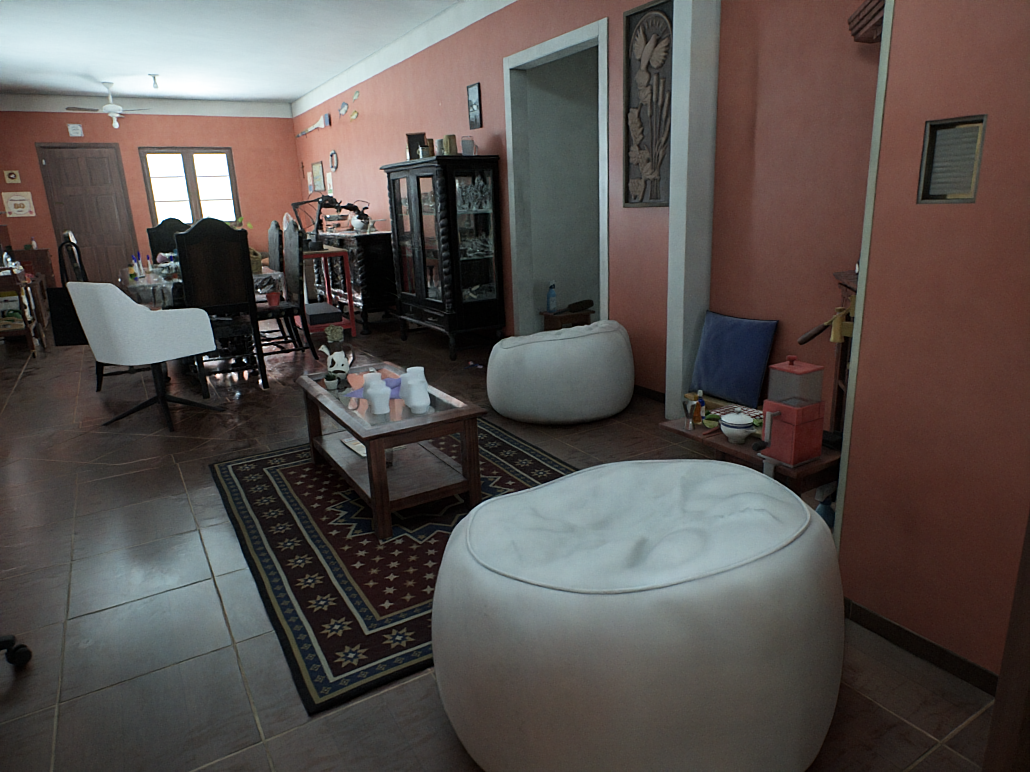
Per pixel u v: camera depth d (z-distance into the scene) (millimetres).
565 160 5464
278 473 3176
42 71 7127
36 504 2956
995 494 1544
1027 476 1481
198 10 5218
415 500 2549
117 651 1933
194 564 2394
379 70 6839
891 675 1709
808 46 2838
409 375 2712
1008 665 918
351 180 8175
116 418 4038
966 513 1607
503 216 5232
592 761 1204
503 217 5235
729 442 2047
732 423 2002
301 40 6280
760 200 3177
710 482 1619
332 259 7237
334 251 6126
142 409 4339
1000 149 1418
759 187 3169
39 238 8687
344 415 2566
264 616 2070
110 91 8422
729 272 3411
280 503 2850
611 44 3863
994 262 1464
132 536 2623
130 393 4745
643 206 3808
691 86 3189
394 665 1811
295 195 10198
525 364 3583
